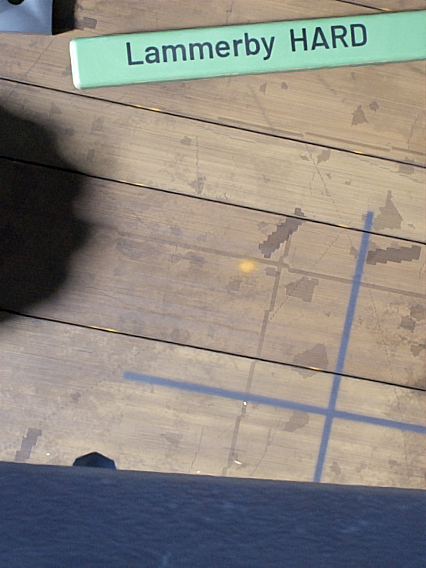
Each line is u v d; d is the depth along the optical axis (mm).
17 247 295
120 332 299
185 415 301
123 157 297
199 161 299
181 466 302
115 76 289
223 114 300
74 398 298
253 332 302
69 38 295
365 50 295
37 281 296
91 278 297
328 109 303
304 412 305
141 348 299
